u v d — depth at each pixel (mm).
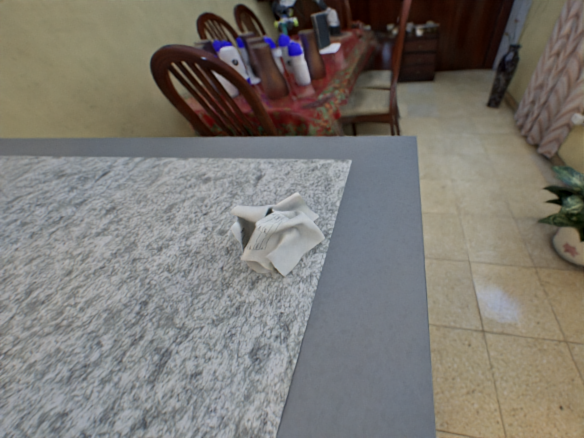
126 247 360
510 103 2251
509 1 2508
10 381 243
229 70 635
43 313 294
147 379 233
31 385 238
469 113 2241
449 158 1761
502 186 1501
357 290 282
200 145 580
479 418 757
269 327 258
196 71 643
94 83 1330
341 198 399
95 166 546
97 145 631
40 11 1120
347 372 225
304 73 1023
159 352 250
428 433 191
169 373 235
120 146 614
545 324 930
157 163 531
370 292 279
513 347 885
